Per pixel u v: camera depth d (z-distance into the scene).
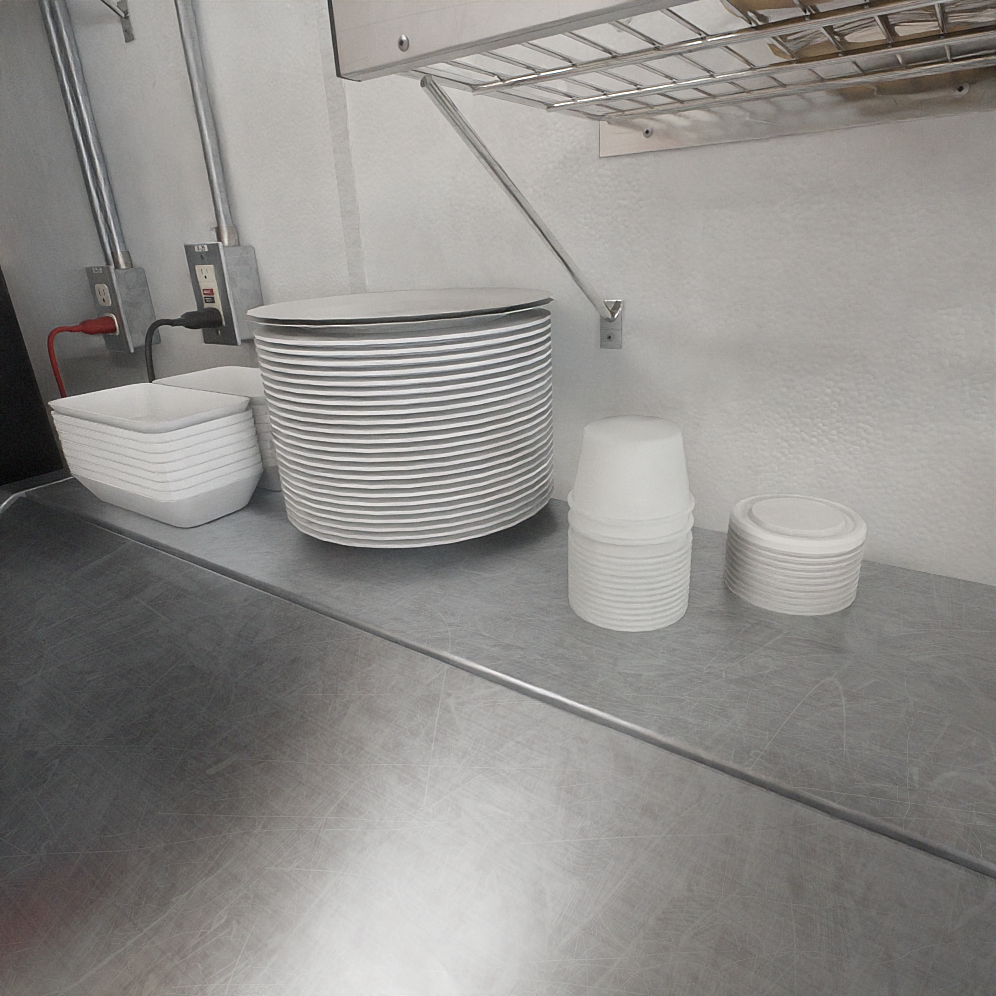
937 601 0.394
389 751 0.339
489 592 0.429
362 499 0.454
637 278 0.523
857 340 0.451
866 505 0.483
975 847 0.240
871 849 0.247
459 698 0.346
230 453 0.554
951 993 0.215
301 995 0.277
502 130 0.546
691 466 0.550
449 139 0.576
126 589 0.501
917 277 0.420
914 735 0.293
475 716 0.336
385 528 0.454
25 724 0.440
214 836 0.340
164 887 0.330
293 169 0.692
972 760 0.278
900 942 0.228
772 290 0.471
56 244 1.023
